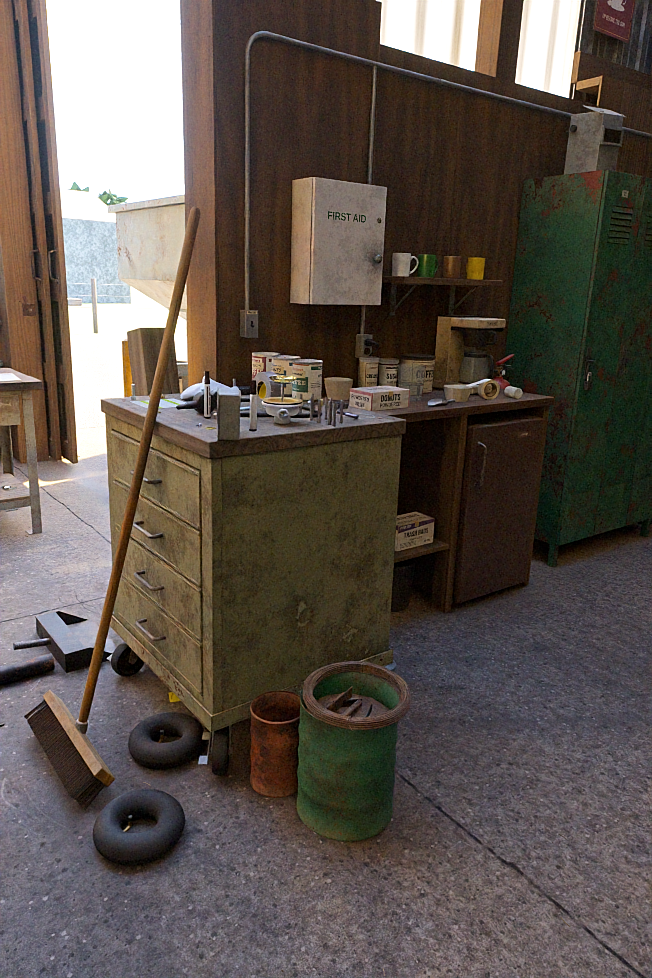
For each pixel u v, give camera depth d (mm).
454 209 3335
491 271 3579
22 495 3883
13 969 1498
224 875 1734
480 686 2581
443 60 3340
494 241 3542
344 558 2166
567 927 1633
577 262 3379
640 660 2811
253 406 1906
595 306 3383
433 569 3248
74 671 2592
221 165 2608
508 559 3301
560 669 2719
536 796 2038
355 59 2819
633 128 3986
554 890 1729
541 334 3584
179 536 2016
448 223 3333
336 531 2121
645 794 2068
